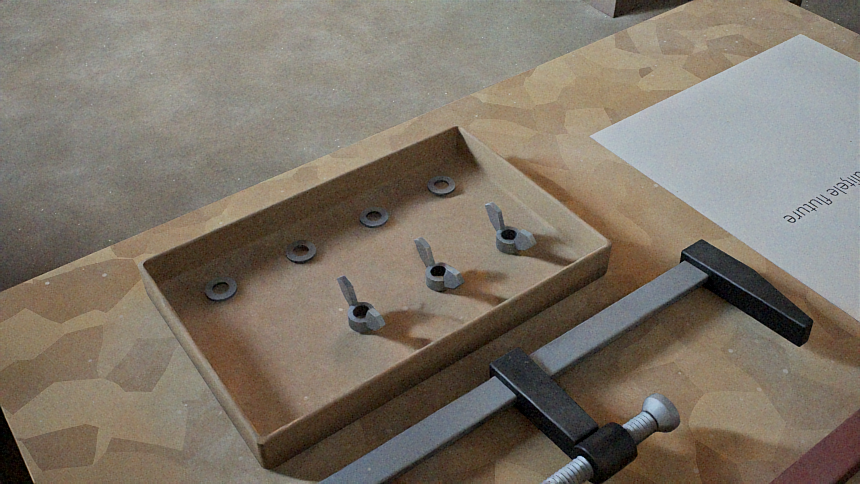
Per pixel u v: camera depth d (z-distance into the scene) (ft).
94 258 1.480
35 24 6.027
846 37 2.014
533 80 1.885
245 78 5.505
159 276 1.405
